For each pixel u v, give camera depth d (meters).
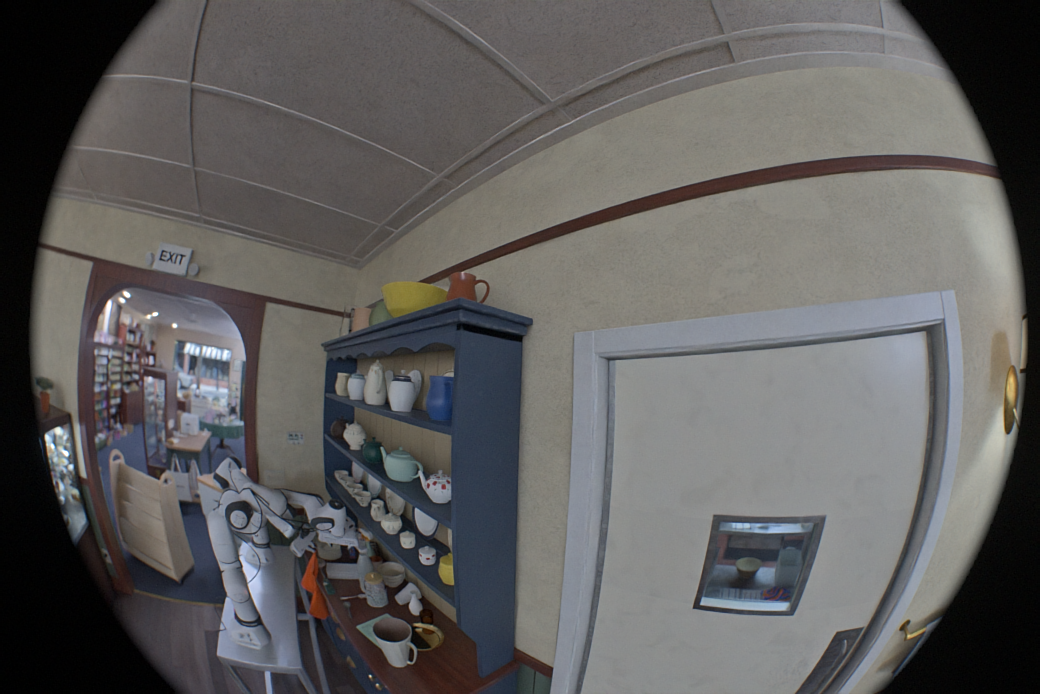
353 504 1.248
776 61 0.426
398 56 0.587
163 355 5.005
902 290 0.290
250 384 1.496
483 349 0.809
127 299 2.268
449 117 0.868
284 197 1.174
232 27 0.226
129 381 2.757
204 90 0.376
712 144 0.622
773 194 0.516
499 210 1.142
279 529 1.033
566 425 0.810
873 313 0.340
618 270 0.776
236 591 0.461
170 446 1.639
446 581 0.741
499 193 1.162
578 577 0.675
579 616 0.651
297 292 1.827
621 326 0.750
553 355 0.874
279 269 1.715
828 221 0.423
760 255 0.538
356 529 1.576
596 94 0.758
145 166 0.463
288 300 1.771
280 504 0.804
